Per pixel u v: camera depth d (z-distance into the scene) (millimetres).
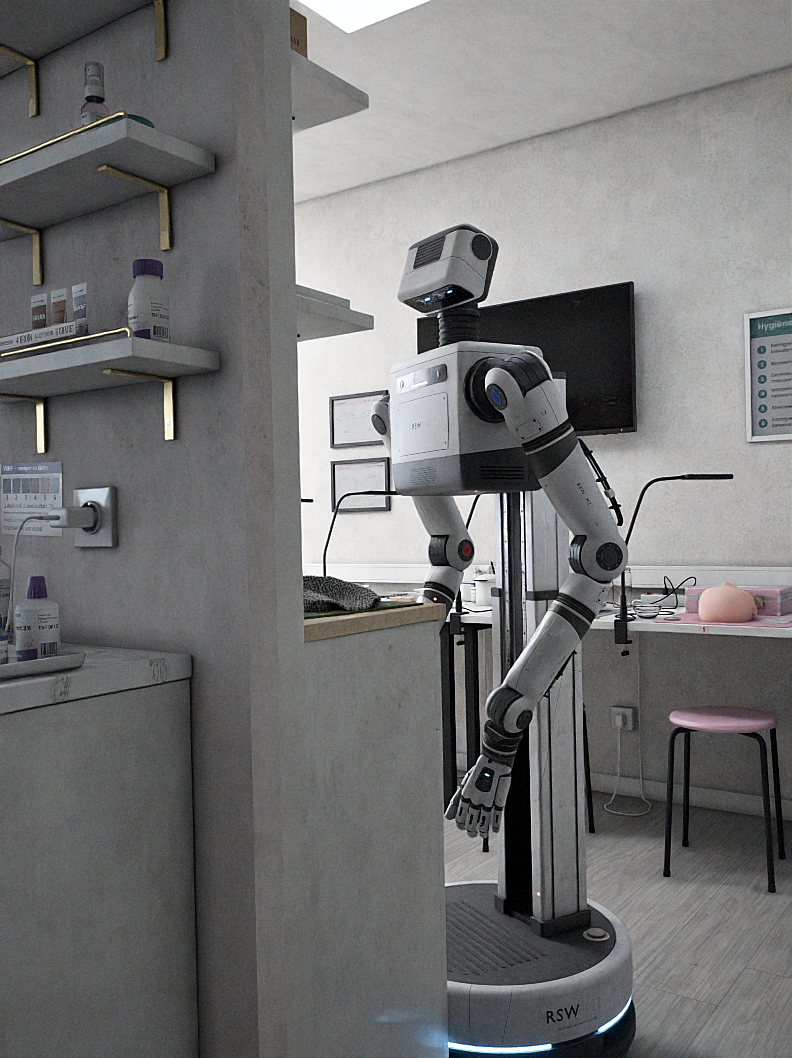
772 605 3017
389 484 4271
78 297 1209
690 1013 2033
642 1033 1958
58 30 1277
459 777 3948
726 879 2781
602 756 3713
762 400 3336
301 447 4571
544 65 3229
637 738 3630
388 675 1491
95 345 1084
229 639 1159
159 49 1201
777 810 2930
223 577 1163
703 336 3456
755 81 3335
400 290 1844
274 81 1191
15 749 997
